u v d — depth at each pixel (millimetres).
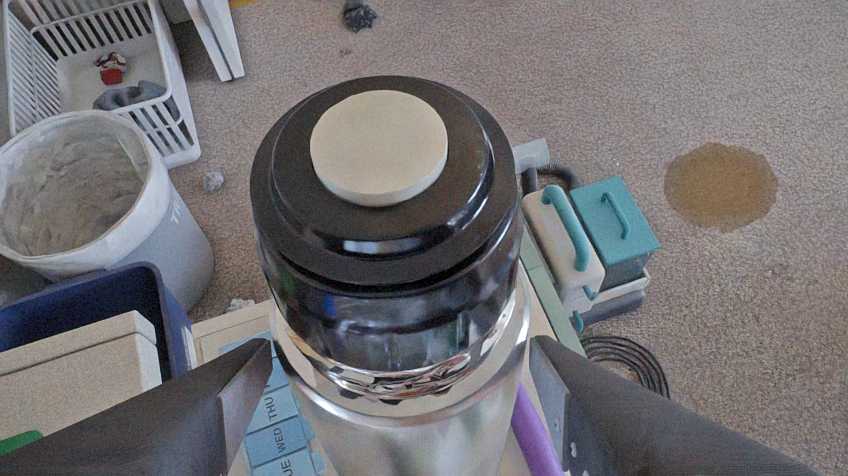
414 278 110
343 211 111
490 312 131
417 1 1985
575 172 1647
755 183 1637
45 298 1173
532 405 562
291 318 131
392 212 111
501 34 1908
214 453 121
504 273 126
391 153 114
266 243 119
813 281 1511
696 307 1497
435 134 116
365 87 127
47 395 519
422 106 120
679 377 1426
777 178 1642
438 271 111
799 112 1731
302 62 1895
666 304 1504
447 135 120
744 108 1745
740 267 1537
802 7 1898
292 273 116
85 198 1498
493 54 1874
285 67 1889
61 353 535
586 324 1450
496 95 1806
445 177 115
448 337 127
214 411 122
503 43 1892
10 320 1181
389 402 149
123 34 1868
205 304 1559
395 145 115
